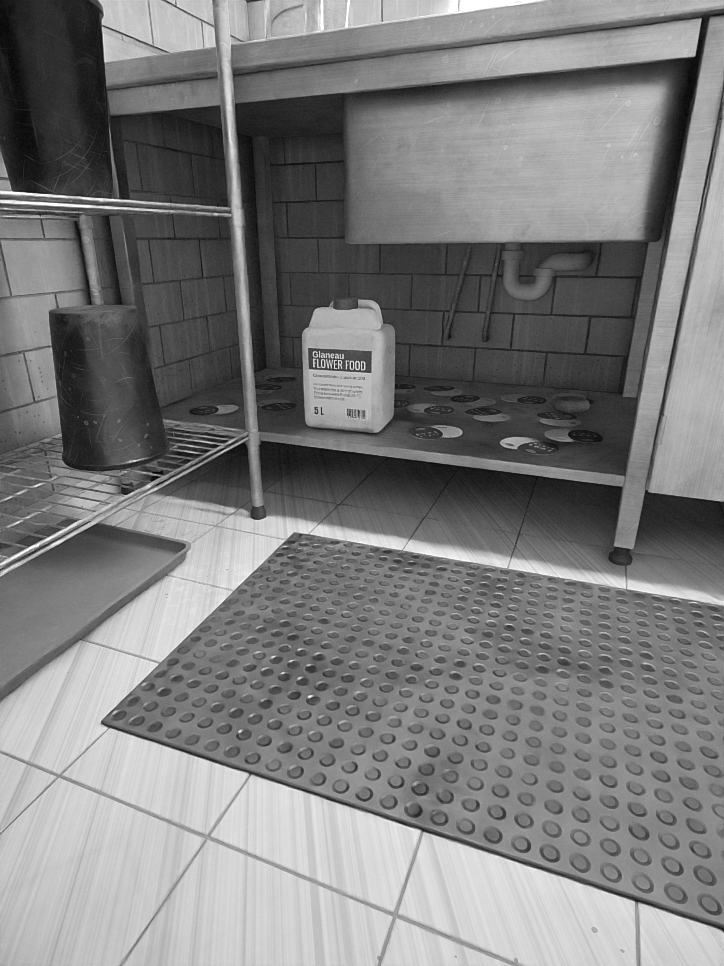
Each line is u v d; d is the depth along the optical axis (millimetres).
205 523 1285
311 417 1310
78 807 643
